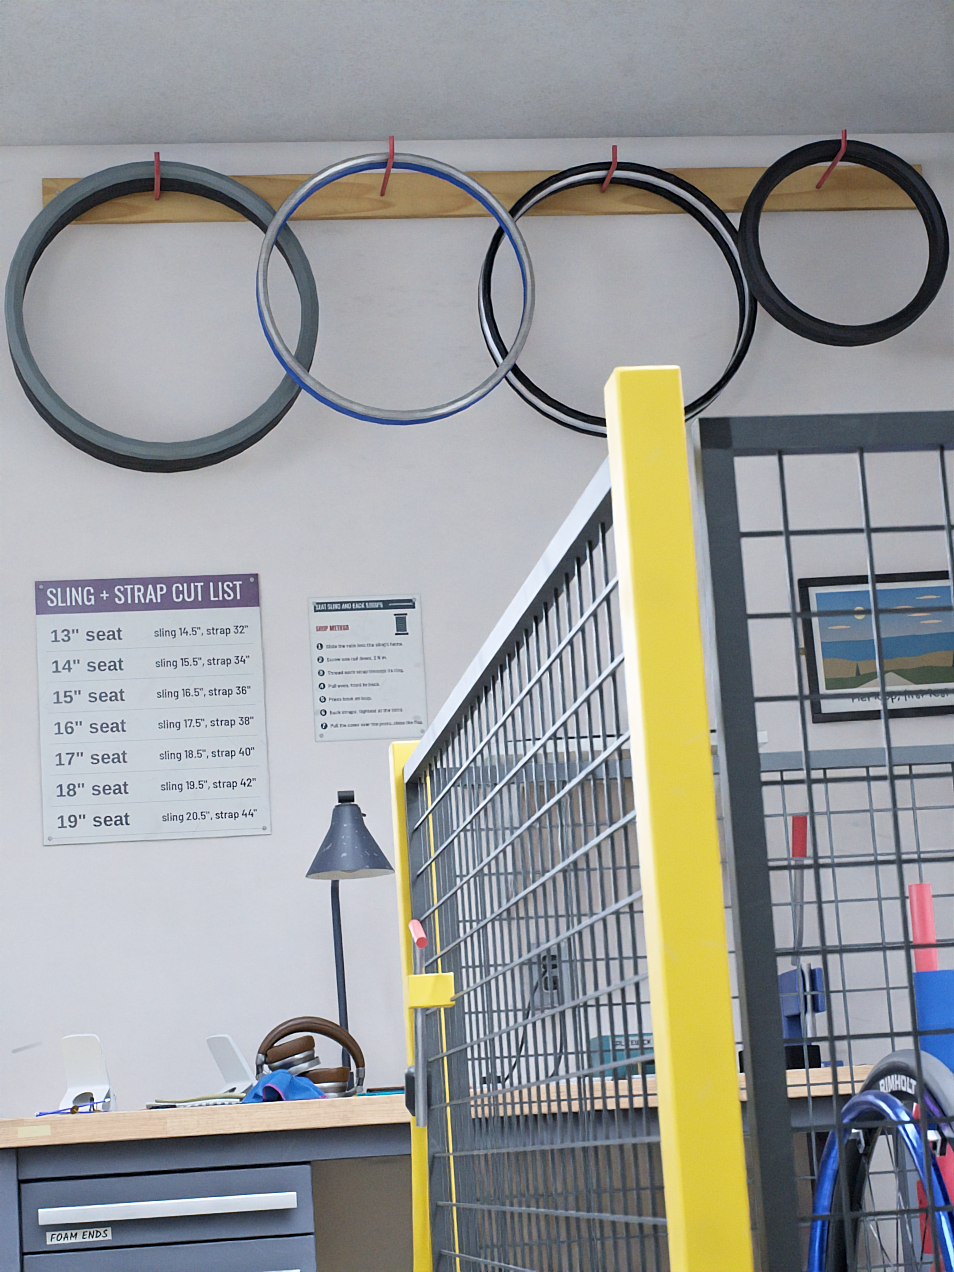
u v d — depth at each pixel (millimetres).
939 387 5344
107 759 4988
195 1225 4210
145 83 5017
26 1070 4864
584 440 5230
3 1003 4882
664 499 1573
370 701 5074
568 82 5138
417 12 4854
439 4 4834
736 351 5211
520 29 4939
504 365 5047
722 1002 1519
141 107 5100
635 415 1581
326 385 5187
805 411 5299
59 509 5074
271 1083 4258
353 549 5130
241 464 5135
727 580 1578
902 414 1612
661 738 1544
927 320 5369
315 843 5010
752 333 5184
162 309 5176
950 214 5420
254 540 5109
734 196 5349
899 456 5305
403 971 2920
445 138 5311
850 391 5319
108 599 5048
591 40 4996
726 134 5387
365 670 5085
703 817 1538
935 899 5138
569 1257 2011
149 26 4827
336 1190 4891
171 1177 4220
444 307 5248
